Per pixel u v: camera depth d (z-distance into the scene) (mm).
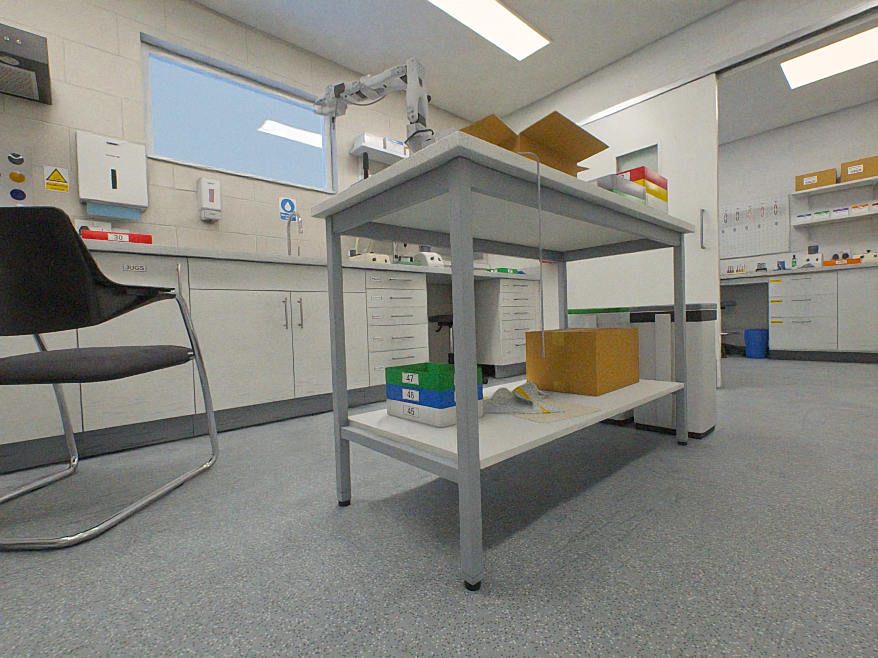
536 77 3356
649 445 1608
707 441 1633
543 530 998
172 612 754
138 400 1768
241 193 2632
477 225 1335
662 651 630
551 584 797
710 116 2684
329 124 3144
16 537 1052
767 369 3498
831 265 3781
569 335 1431
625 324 1899
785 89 3671
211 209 2434
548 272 3705
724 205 4832
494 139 1012
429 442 923
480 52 3016
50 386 1583
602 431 1821
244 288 2059
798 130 4330
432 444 907
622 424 1900
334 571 862
